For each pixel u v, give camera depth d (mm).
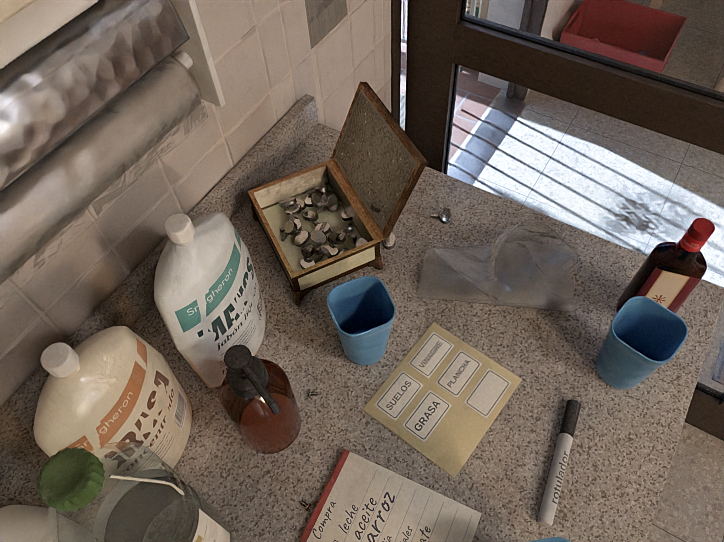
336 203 774
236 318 603
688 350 673
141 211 678
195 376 677
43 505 603
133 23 465
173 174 699
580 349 679
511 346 684
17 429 622
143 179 659
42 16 354
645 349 643
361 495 590
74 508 347
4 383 608
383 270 750
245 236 789
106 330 498
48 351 442
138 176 650
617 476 598
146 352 529
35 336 617
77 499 341
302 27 801
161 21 483
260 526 584
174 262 522
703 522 1393
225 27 670
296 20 782
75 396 456
